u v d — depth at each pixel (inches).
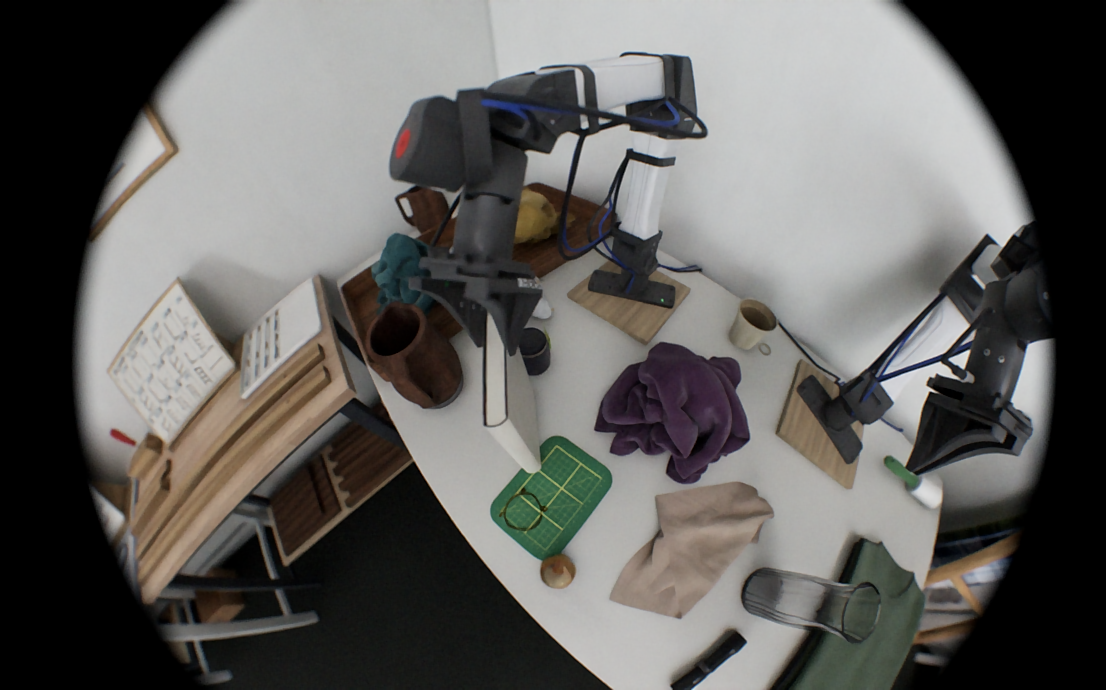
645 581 12.53
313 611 28.21
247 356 20.08
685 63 8.18
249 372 18.81
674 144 12.74
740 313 18.92
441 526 40.73
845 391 13.89
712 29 10.27
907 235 9.56
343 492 36.48
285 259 23.32
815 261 16.90
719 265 25.06
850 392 12.74
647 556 13.44
